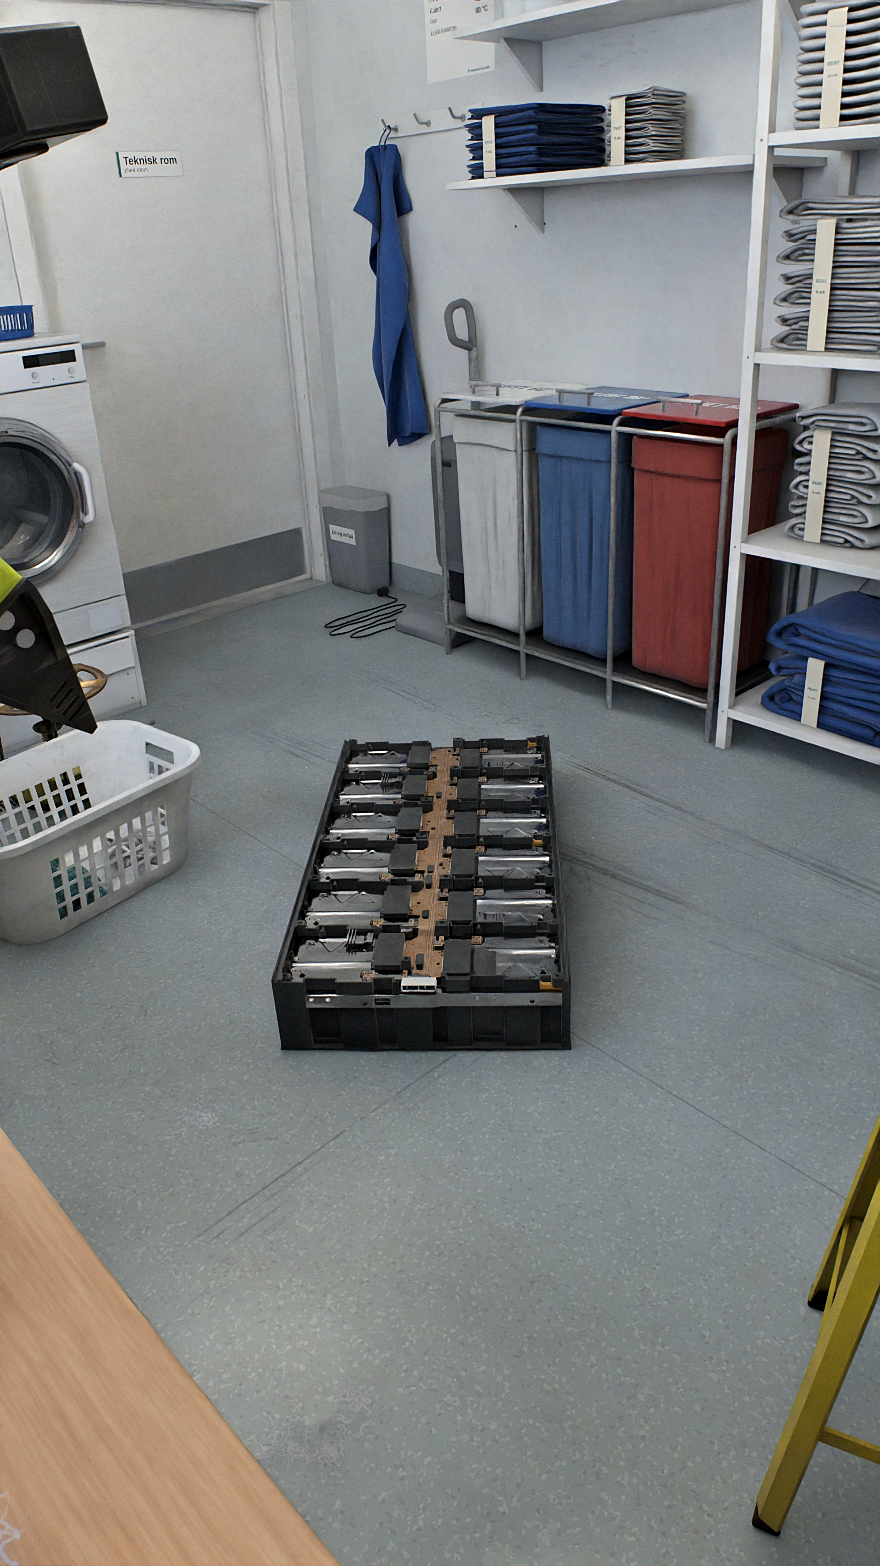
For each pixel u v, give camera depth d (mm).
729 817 2530
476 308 3473
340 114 3611
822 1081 1745
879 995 1929
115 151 3369
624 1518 1158
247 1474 360
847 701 2583
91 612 3103
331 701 3282
